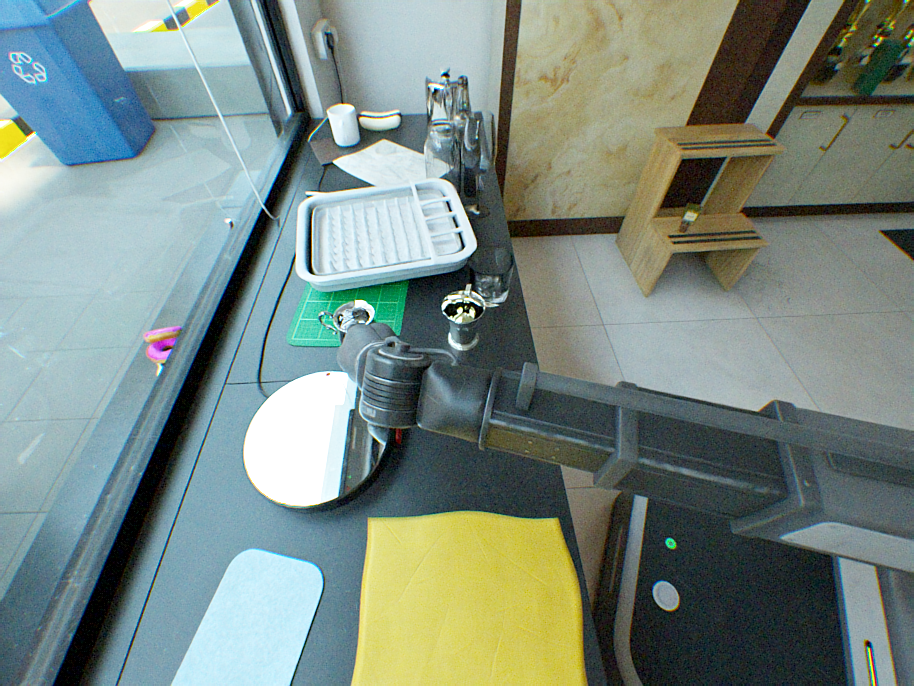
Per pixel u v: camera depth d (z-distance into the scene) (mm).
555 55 1226
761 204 1749
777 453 311
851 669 391
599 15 1148
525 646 444
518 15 1139
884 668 359
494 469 573
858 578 417
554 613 463
